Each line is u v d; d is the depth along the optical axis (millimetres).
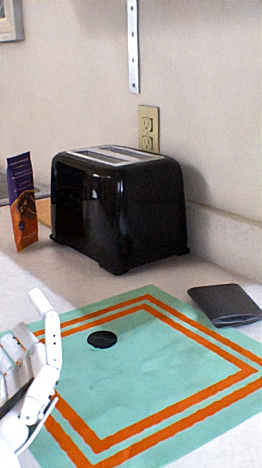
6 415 445
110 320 805
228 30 883
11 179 1042
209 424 578
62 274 977
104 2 1157
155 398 624
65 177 1033
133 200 930
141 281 937
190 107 999
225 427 573
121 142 1216
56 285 932
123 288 912
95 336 748
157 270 981
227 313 769
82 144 1367
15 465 408
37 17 1425
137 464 526
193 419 587
